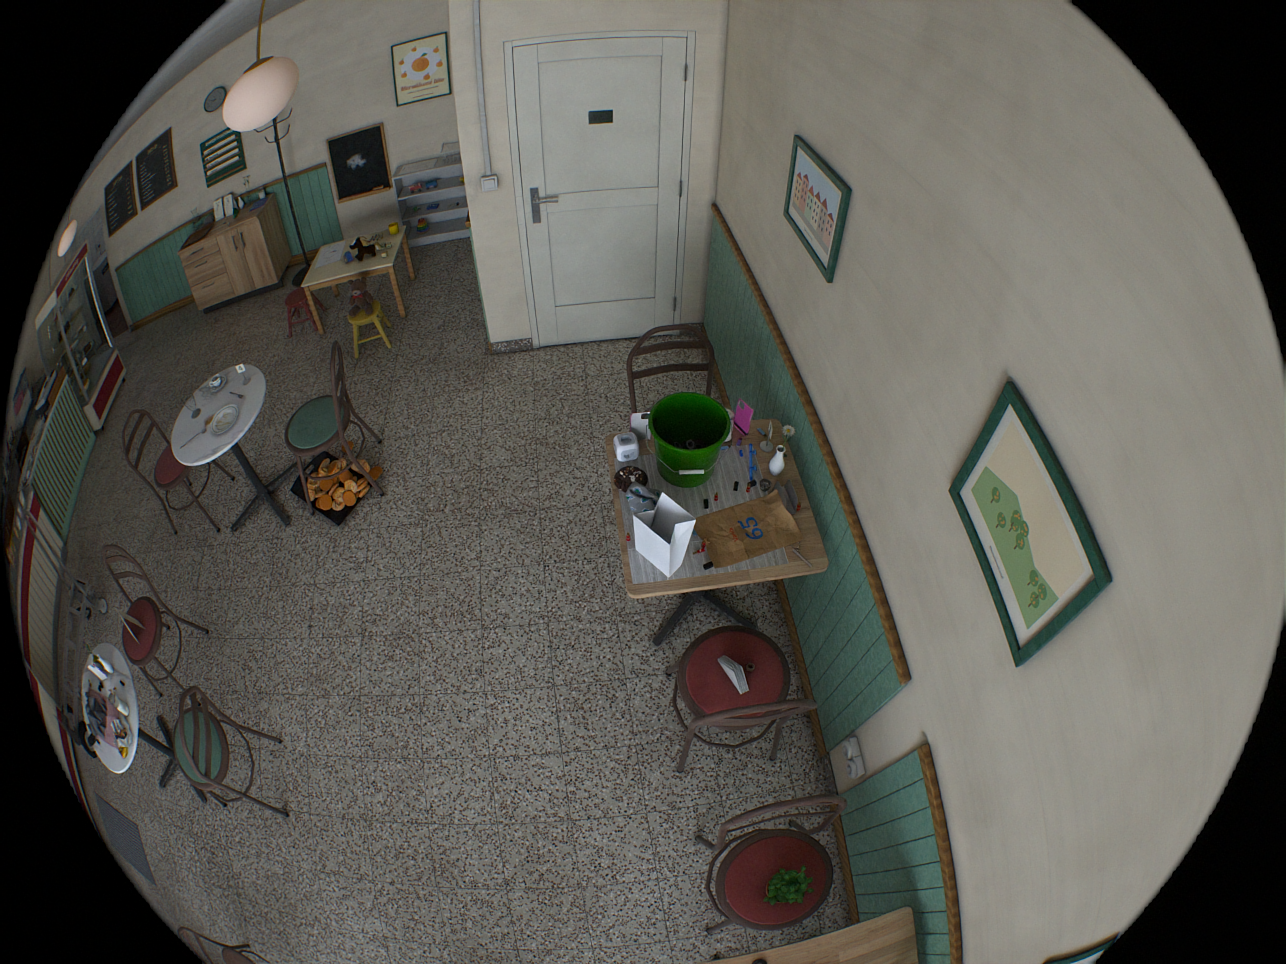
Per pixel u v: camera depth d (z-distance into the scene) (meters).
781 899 1.521
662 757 2.376
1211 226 0.337
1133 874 0.467
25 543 1.804
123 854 1.322
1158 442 0.640
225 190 3.665
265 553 2.867
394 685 2.507
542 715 2.471
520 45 2.177
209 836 1.847
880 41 1.112
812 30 1.447
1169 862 0.329
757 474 2.286
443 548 2.934
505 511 3.068
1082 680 0.848
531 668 2.595
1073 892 0.667
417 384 3.597
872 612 1.824
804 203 1.915
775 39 1.750
